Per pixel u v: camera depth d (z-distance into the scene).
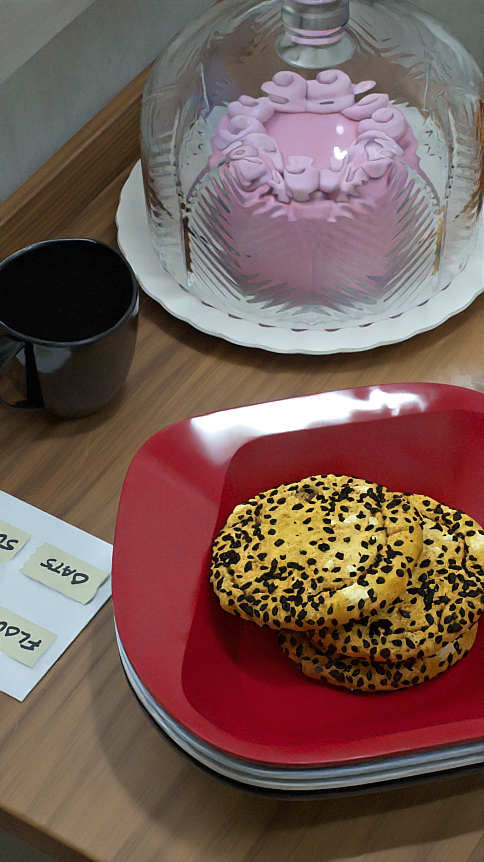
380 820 0.857
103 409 1.030
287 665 0.874
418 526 0.864
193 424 0.915
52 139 1.151
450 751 0.797
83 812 0.863
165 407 1.030
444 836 0.851
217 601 0.858
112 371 0.986
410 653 0.839
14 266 1.004
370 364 1.049
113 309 1.025
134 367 1.051
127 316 0.971
